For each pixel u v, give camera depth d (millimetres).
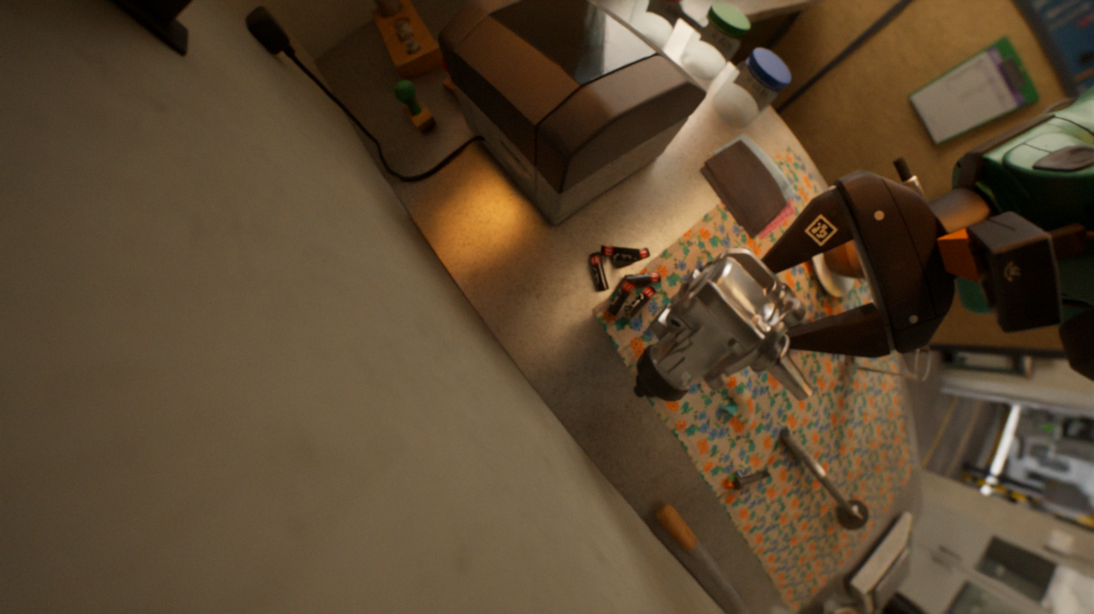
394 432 70
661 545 299
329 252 96
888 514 315
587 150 183
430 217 339
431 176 341
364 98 348
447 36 181
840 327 134
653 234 338
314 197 107
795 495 322
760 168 322
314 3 270
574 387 331
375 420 66
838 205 112
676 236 339
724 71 352
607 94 160
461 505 71
